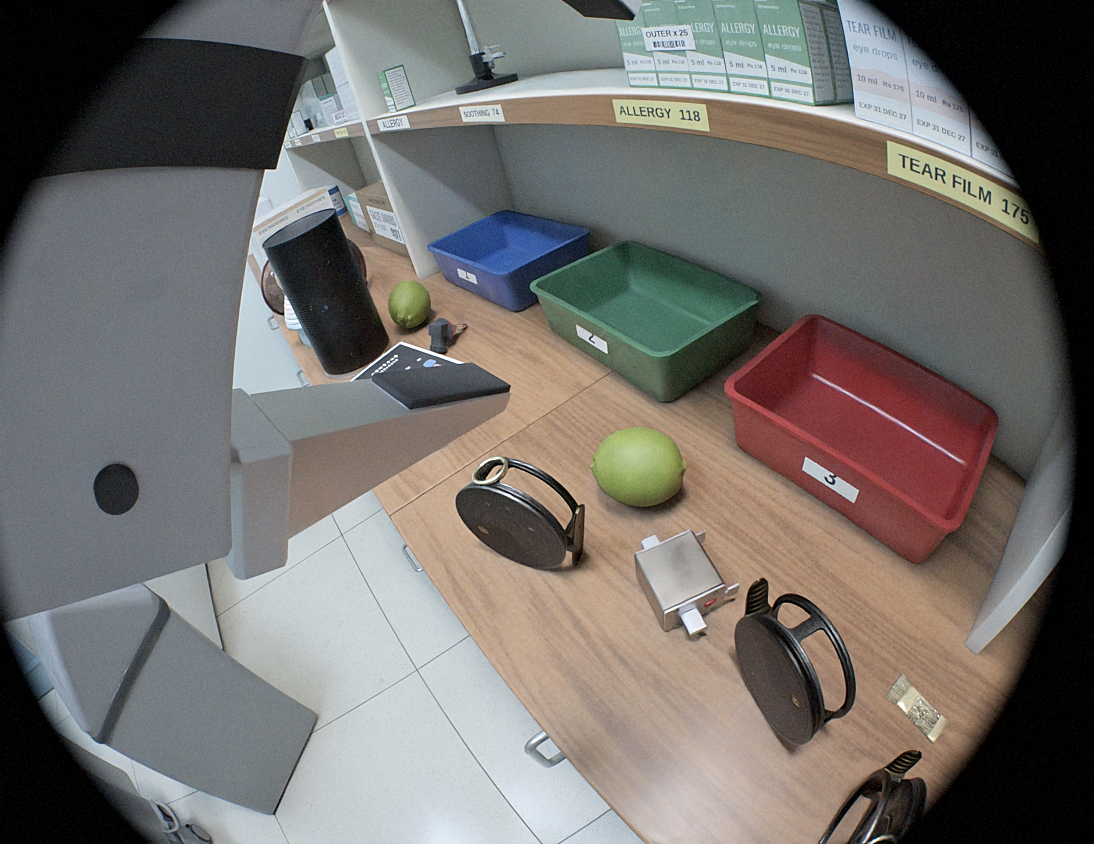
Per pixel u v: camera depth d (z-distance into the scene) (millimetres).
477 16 575
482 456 484
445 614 1371
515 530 352
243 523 77
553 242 730
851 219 360
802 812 200
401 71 537
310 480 89
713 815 219
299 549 1666
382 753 1090
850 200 349
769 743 243
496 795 969
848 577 305
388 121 566
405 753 1083
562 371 549
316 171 1341
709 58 222
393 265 907
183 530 55
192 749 774
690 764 249
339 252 562
